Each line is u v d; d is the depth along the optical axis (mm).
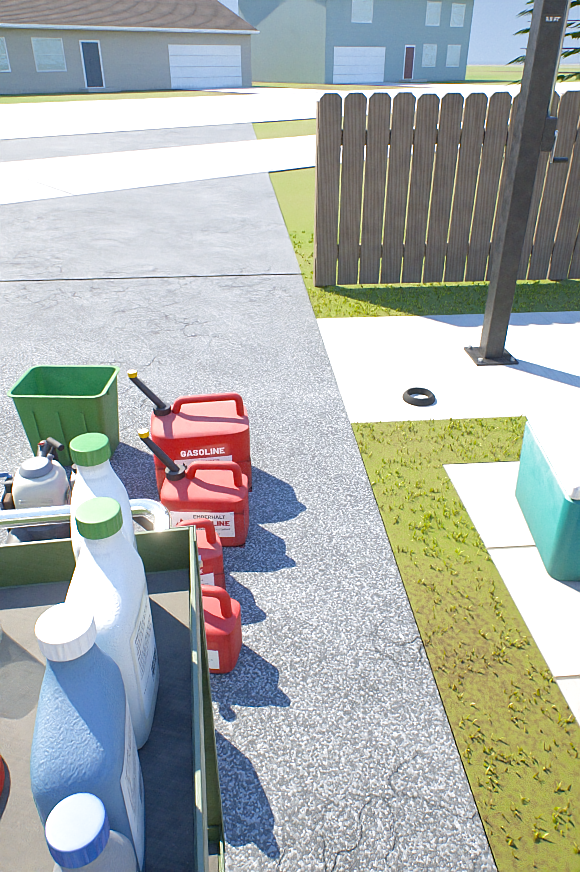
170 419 2215
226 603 1577
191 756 609
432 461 2503
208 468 2001
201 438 2182
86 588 549
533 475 2080
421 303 4130
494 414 2832
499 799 1358
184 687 676
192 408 2294
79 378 2543
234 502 1979
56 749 429
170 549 818
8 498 1975
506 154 4045
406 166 4036
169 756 609
